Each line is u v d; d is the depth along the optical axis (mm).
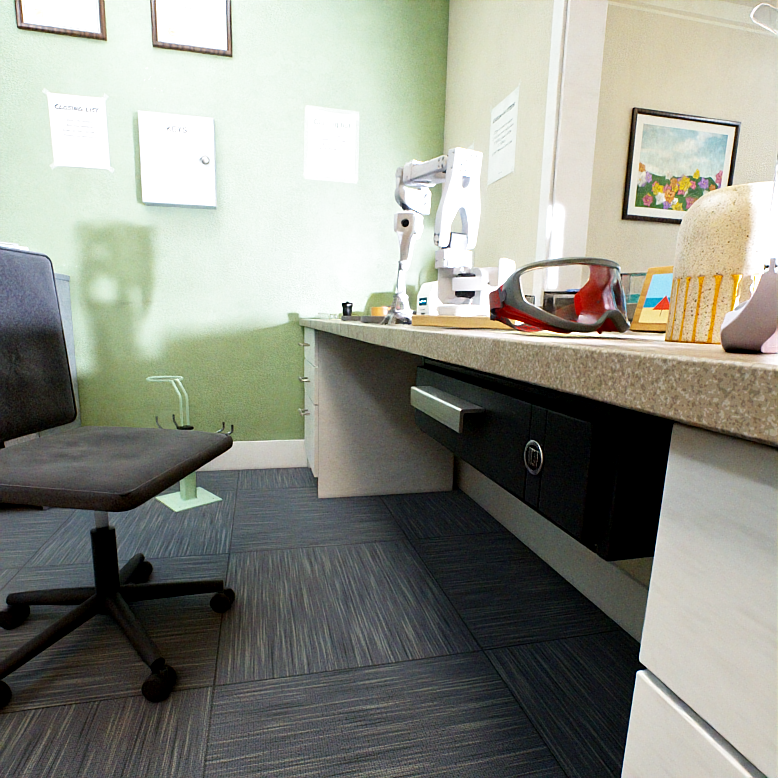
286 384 2435
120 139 2089
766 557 213
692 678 251
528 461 400
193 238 2223
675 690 262
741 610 224
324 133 2261
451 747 873
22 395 1111
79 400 2242
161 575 1434
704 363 217
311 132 2248
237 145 2192
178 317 2271
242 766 827
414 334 630
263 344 2376
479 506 2032
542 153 1562
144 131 2034
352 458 2084
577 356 306
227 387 2376
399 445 2120
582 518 336
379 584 1418
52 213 2085
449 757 853
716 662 237
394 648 1140
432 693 1002
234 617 1244
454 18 2222
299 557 1568
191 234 2218
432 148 2379
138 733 887
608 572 1277
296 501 2044
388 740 886
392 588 1398
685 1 2521
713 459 238
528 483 404
